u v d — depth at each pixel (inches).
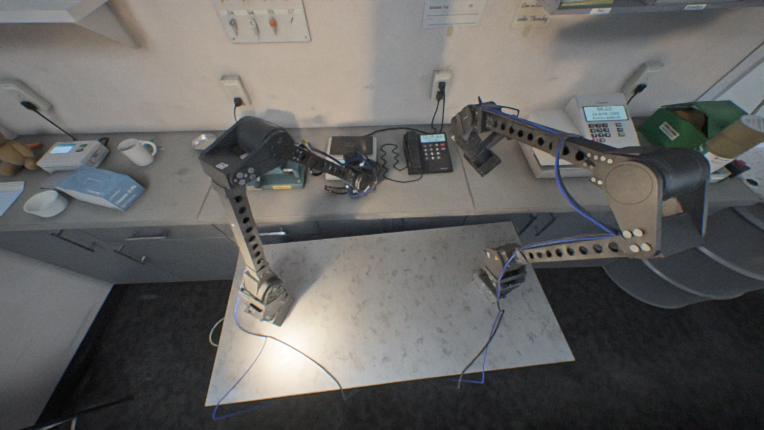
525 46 39.04
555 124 40.38
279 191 41.48
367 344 28.09
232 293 31.35
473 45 38.64
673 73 43.66
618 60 41.41
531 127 18.20
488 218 43.81
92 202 39.94
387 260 33.50
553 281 69.04
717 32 38.56
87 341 59.72
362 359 27.31
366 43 37.88
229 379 26.47
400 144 47.32
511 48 39.20
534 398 55.10
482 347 27.82
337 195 40.90
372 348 27.87
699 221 12.87
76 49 37.49
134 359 60.00
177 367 58.98
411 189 41.42
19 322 48.99
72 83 41.64
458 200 40.10
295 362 27.23
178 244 48.13
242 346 28.13
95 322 61.45
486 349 27.57
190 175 43.58
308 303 30.58
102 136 49.30
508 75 42.78
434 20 35.67
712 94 47.10
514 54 39.97
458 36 37.53
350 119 49.02
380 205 39.73
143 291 68.76
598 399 54.94
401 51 38.98
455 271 32.58
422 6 34.32
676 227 12.94
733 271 48.48
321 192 41.27
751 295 66.63
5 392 47.05
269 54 38.73
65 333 55.83
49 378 53.06
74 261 53.01
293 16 34.40
